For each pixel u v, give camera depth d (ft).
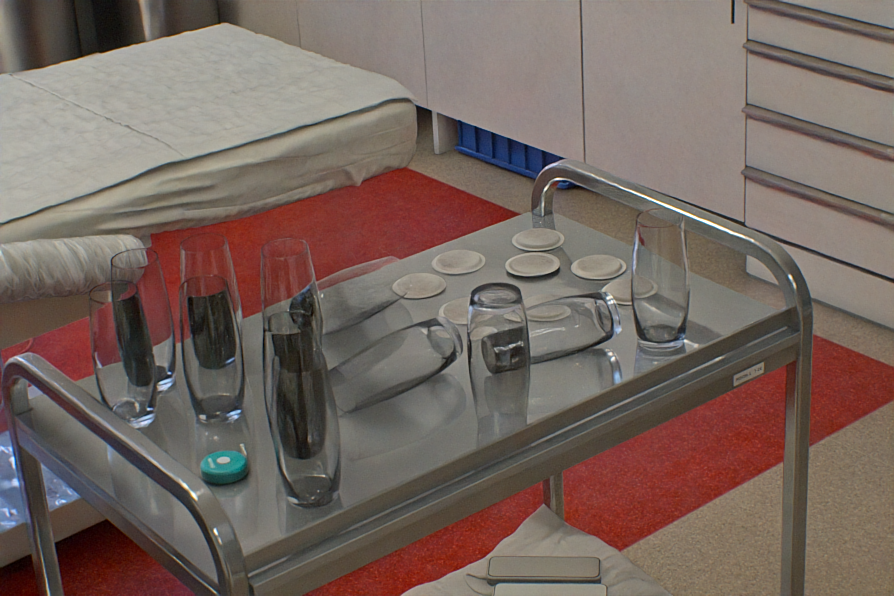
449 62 14.976
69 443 6.786
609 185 7.910
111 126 10.008
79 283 8.925
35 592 10.174
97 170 9.455
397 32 15.380
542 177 8.275
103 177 9.400
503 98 14.598
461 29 14.717
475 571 8.868
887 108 11.689
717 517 10.444
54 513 10.329
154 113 10.172
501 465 6.472
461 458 6.375
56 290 8.888
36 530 7.229
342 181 10.262
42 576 7.323
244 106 10.267
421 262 8.009
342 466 6.529
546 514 9.050
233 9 17.212
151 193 9.426
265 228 14.437
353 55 15.975
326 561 6.063
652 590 8.595
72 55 15.804
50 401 7.082
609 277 7.755
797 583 7.782
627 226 14.072
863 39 11.654
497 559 8.859
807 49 12.034
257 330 7.518
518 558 8.856
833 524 10.314
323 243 14.118
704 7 12.612
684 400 6.941
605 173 7.991
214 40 11.424
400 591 9.981
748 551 10.127
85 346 12.803
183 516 6.297
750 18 12.324
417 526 6.280
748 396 11.648
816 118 12.170
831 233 12.404
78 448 6.749
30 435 6.916
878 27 11.524
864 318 12.455
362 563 6.176
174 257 14.048
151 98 10.441
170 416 6.922
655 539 10.284
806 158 12.353
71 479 6.699
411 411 6.850
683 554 10.138
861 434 11.157
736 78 12.602
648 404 6.810
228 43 11.358
